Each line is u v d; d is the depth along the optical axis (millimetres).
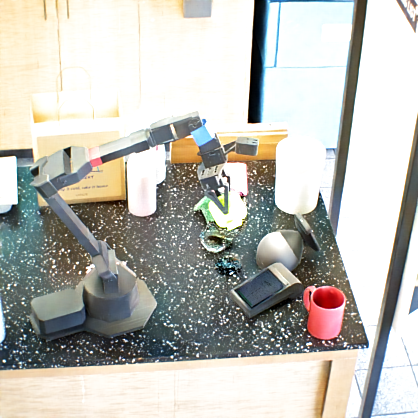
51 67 3784
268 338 2248
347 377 2356
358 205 2617
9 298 2329
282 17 3776
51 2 3607
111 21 3688
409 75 2108
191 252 2483
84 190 2607
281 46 3858
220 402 2390
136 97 3916
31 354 2185
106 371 2246
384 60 2293
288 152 2615
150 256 2467
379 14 2310
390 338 3333
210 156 2043
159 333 2252
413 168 2037
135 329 2254
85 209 2612
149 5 3663
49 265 2429
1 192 2633
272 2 3736
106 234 2531
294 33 3827
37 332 2227
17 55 3732
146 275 2410
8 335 2230
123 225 2562
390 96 2263
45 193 2022
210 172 2020
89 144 2517
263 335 2255
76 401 2332
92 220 2575
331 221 2845
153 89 3902
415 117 2084
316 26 3817
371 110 2437
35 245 2488
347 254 3684
